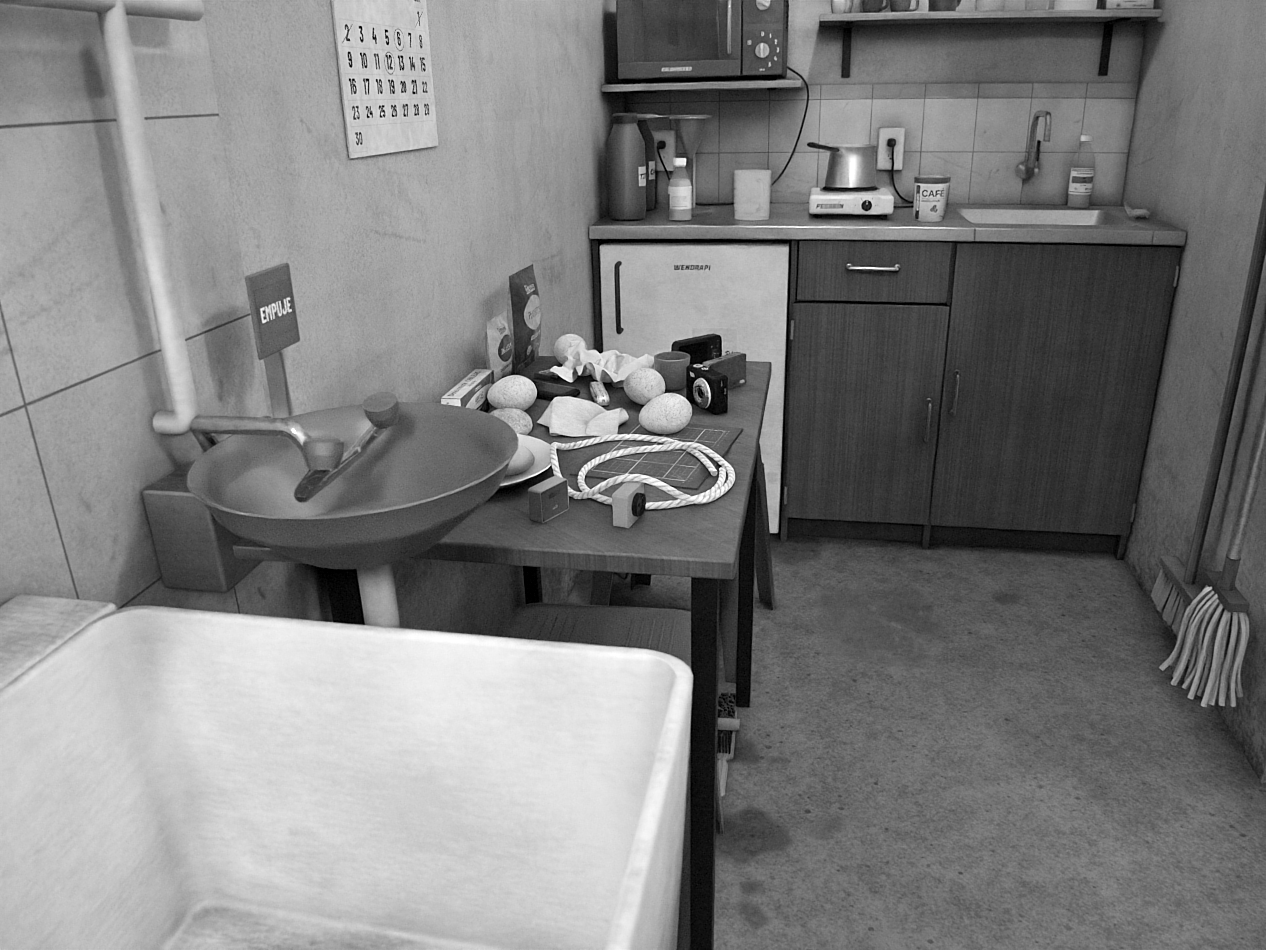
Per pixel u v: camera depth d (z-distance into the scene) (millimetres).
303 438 810
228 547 846
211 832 722
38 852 588
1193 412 2126
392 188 1315
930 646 2189
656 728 608
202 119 881
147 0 729
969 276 2338
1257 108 1840
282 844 711
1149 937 1401
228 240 935
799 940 1428
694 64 2456
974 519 2573
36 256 696
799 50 2709
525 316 1679
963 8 2587
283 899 732
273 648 648
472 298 1652
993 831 1628
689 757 1241
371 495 903
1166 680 2027
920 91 2682
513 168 1837
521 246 1913
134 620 663
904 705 1980
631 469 1251
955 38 2619
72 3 657
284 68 1028
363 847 696
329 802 687
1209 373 2046
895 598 2402
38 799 589
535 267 2017
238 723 678
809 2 2656
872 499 2608
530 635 1418
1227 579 1708
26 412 695
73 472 746
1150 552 2357
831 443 2570
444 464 905
